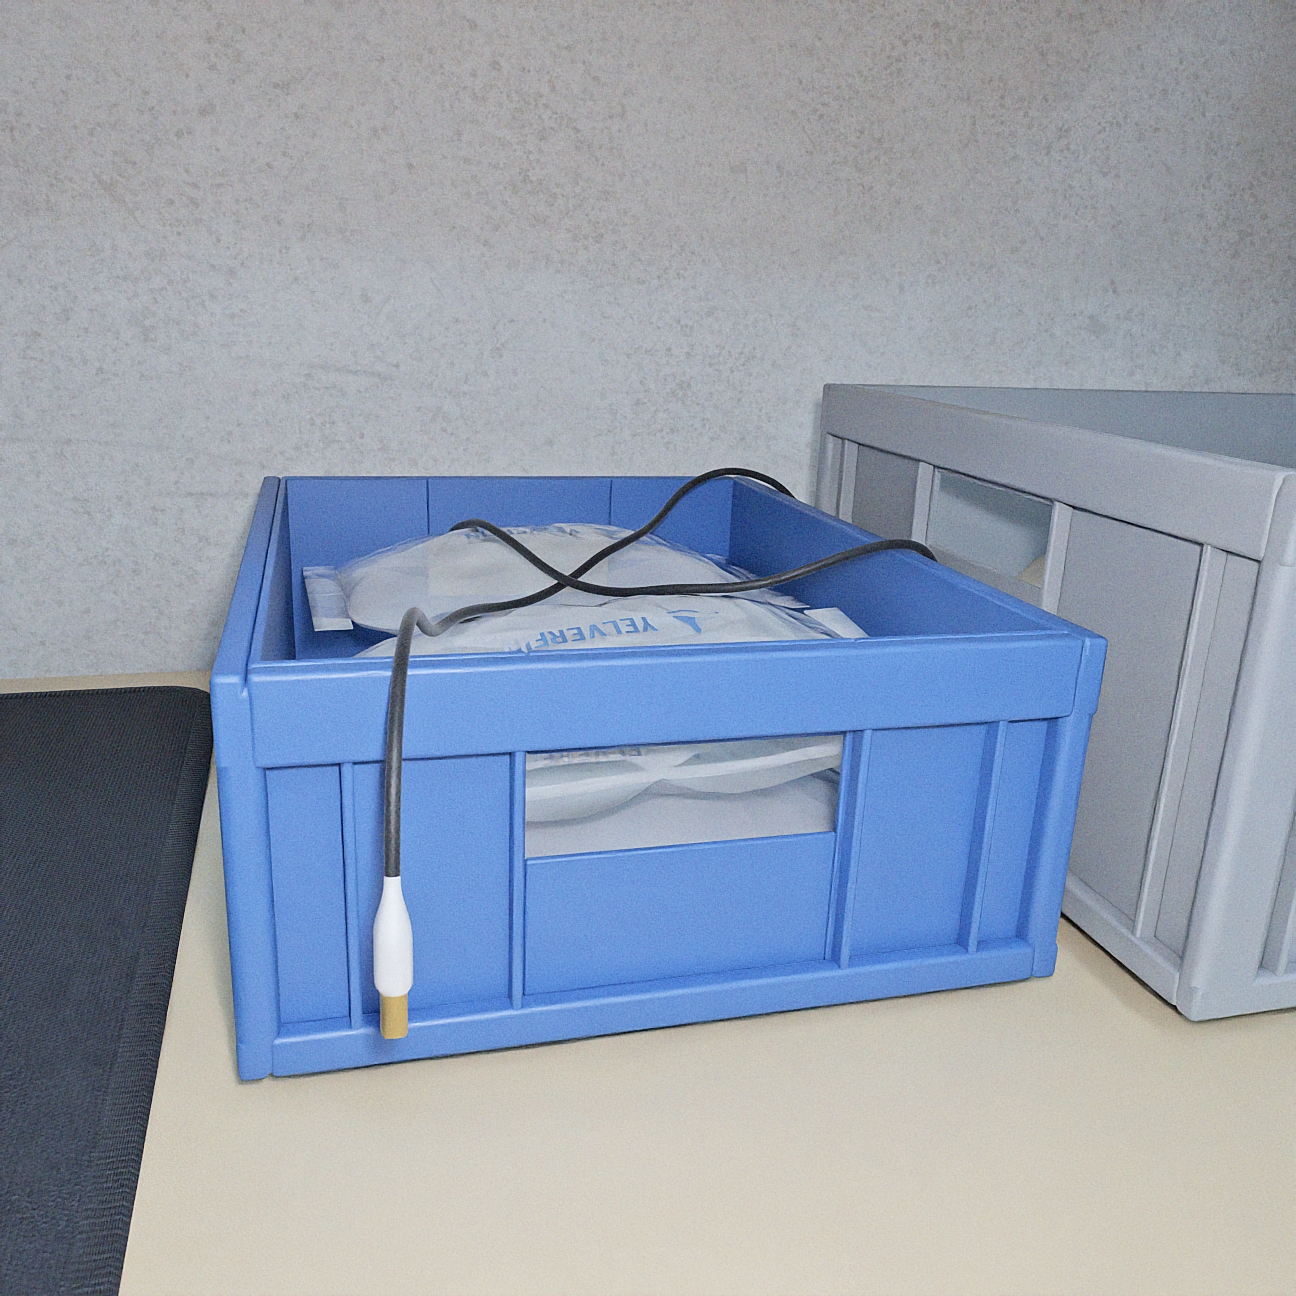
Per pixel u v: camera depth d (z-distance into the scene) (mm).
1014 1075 326
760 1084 318
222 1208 268
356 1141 291
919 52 690
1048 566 396
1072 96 723
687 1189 280
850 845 325
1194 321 792
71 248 604
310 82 611
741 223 692
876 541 447
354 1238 261
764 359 720
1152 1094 321
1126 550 367
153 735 534
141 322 623
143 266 615
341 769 279
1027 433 402
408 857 297
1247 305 800
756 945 334
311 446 664
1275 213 784
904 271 727
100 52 583
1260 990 339
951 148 712
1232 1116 313
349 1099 306
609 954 321
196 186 611
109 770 494
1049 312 762
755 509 560
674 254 687
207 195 614
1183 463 330
